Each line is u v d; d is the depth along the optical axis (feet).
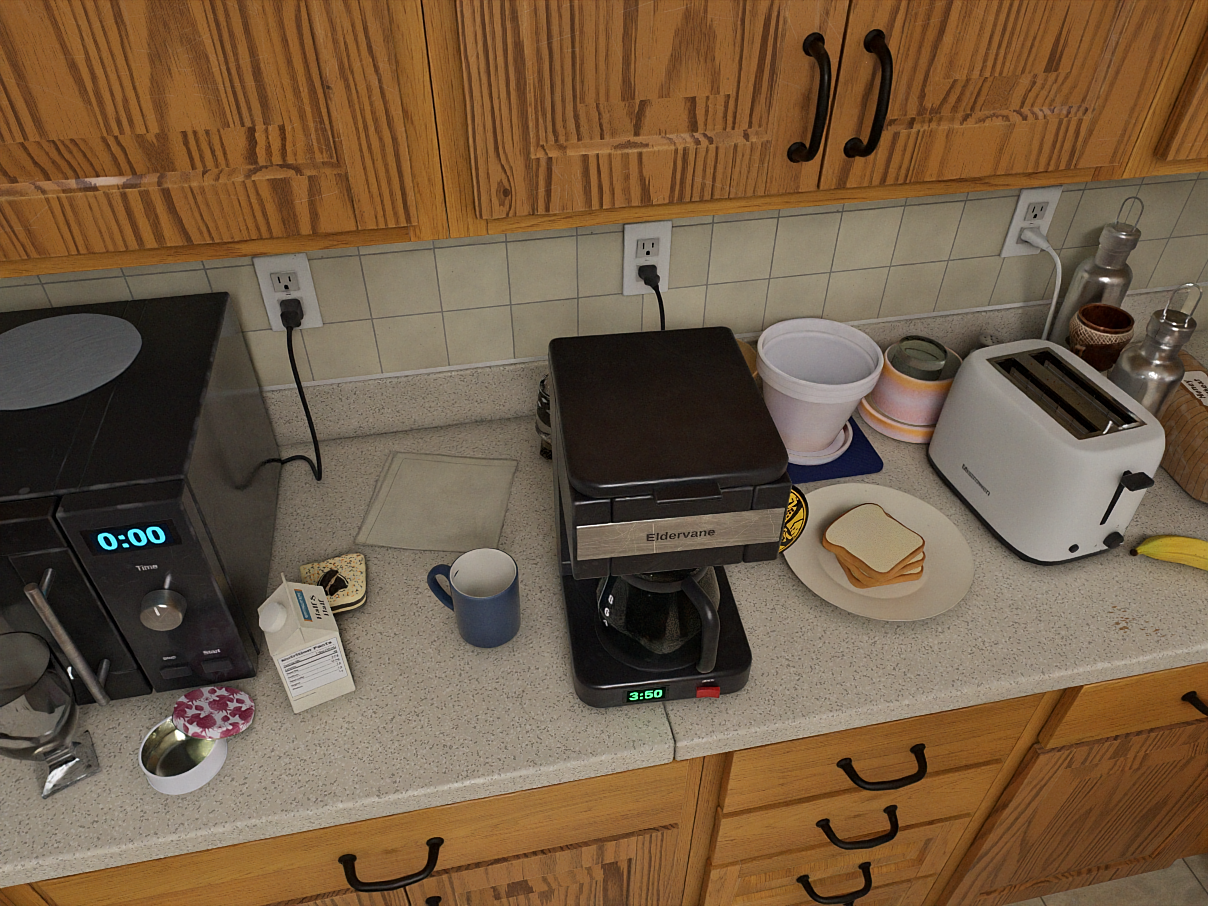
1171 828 4.977
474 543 3.863
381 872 3.395
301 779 3.025
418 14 2.414
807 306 4.536
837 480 4.210
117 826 2.896
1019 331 4.895
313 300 3.935
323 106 2.480
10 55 2.230
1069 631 3.522
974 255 4.540
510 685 3.319
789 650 3.447
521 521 3.992
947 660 3.412
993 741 3.733
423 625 3.536
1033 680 3.358
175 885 3.151
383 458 4.325
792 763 3.496
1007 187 3.165
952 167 2.989
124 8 2.214
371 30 2.356
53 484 2.716
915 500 3.997
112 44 2.259
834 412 4.042
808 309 4.550
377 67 2.419
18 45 2.219
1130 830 4.799
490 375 4.368
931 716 3.476
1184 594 3.671
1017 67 2.804
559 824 3.434
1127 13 2.762
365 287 3.966
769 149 2.812
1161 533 3.944
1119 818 4.645
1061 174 3.175
